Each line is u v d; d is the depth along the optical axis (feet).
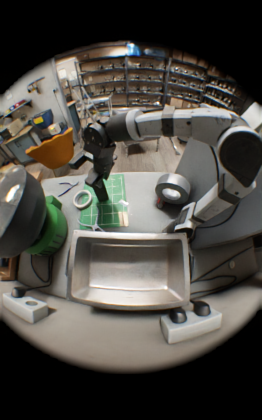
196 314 0.519
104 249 1.049
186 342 0.340
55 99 4.115
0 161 6.516
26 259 1.279
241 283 0.929
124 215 1.575
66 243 1.420
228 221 0.705
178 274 0.709
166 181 1.258
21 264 1.233
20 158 5.939
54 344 0.286
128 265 0.974
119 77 8.897
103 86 10.004
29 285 1.093
